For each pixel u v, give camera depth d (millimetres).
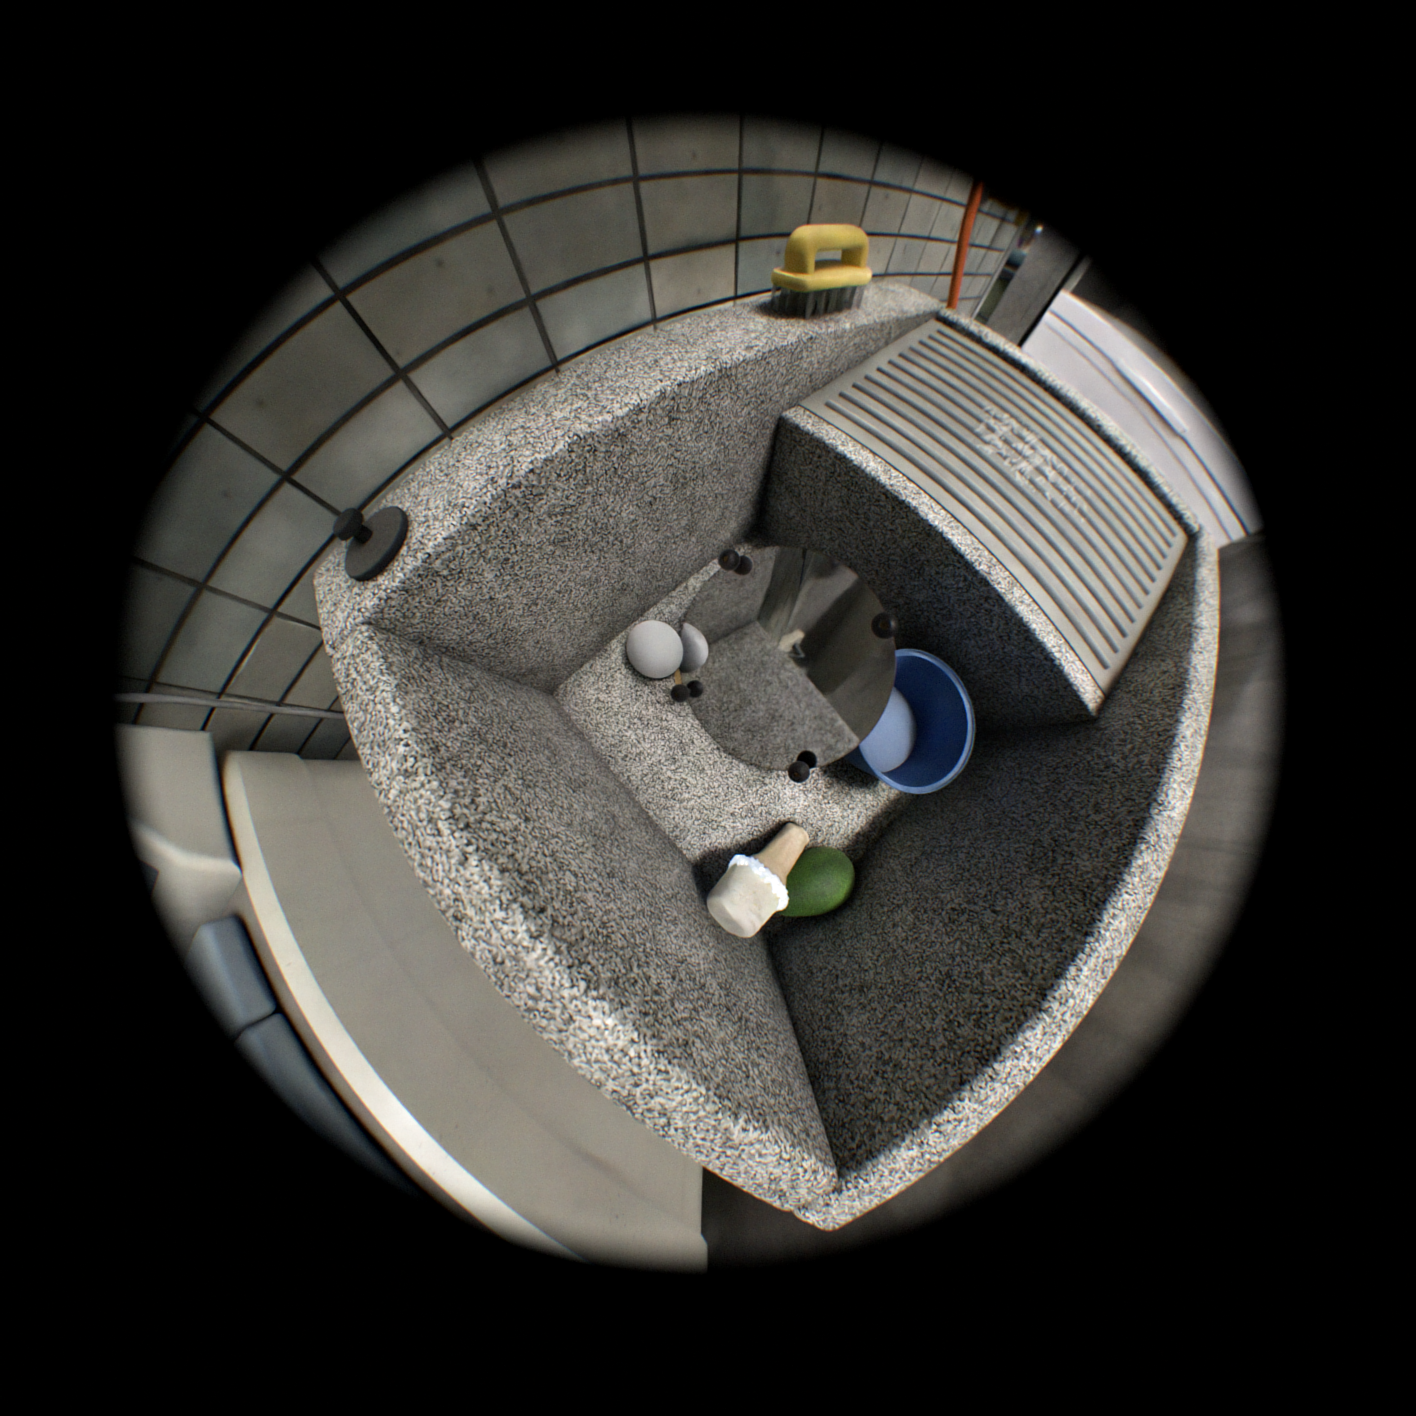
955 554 207
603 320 154
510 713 229
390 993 108
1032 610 188
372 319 74
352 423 106
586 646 349
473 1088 98
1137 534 160
